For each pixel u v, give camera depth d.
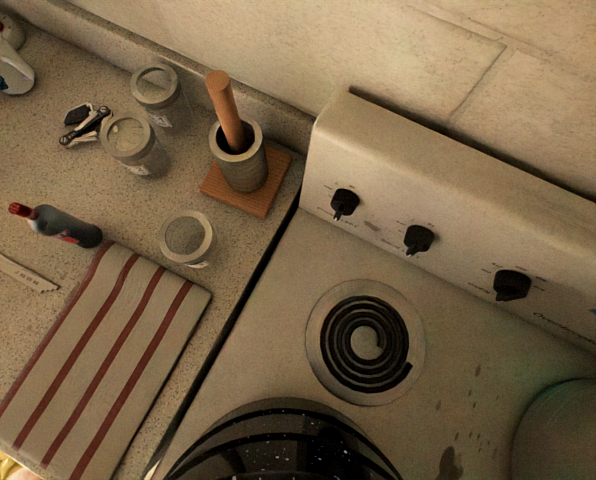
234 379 0.498
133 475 0.459
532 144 0.337
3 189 0.561
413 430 0.482
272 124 0.529
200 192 0.560
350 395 0.489
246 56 0.433
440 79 0.320
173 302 0.496
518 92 0.294
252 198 0.538
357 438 0.376
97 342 0.491
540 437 0.424
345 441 0.339
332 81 0.397
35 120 0.593
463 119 0.353
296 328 0.517
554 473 0.385
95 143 0.582
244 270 0.528
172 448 0.476
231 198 0.538
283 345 0.510
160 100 0.490
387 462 0.378
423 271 0.539
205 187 0.542
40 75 0.615
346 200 0.432
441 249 0.457
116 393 0.474
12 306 0.514
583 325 0.448
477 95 0.321
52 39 0.635
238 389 0.495
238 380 0.498
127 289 0.505
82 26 0.545
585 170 0.334
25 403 0.466
